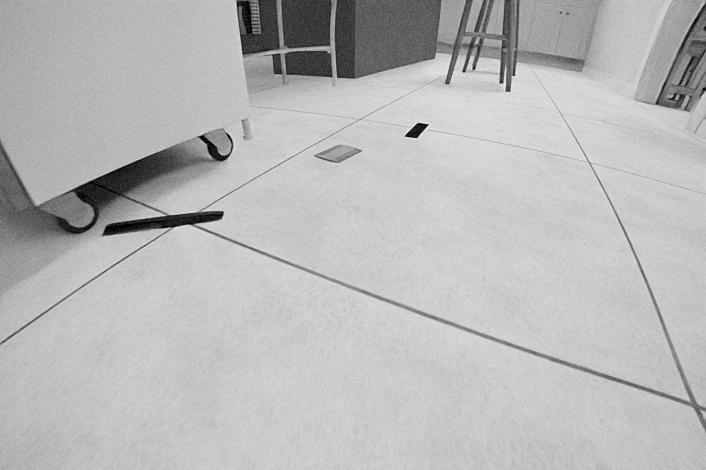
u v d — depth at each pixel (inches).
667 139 34.24
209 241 14.69
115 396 8.12
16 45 9.13
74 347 9.40
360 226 15.79
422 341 10.06
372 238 14.93
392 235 15.14
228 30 18.06
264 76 65.22
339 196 18.45
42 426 7.07
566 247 14.26
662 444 6.58
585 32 112.65
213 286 12.17
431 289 12.08
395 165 22.46
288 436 7.55
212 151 22.08
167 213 16.93
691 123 40.07
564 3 110.75
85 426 7.26
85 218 14.91
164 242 14.60
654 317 10.29
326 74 62.20
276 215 16.67
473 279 12.52
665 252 13.77
